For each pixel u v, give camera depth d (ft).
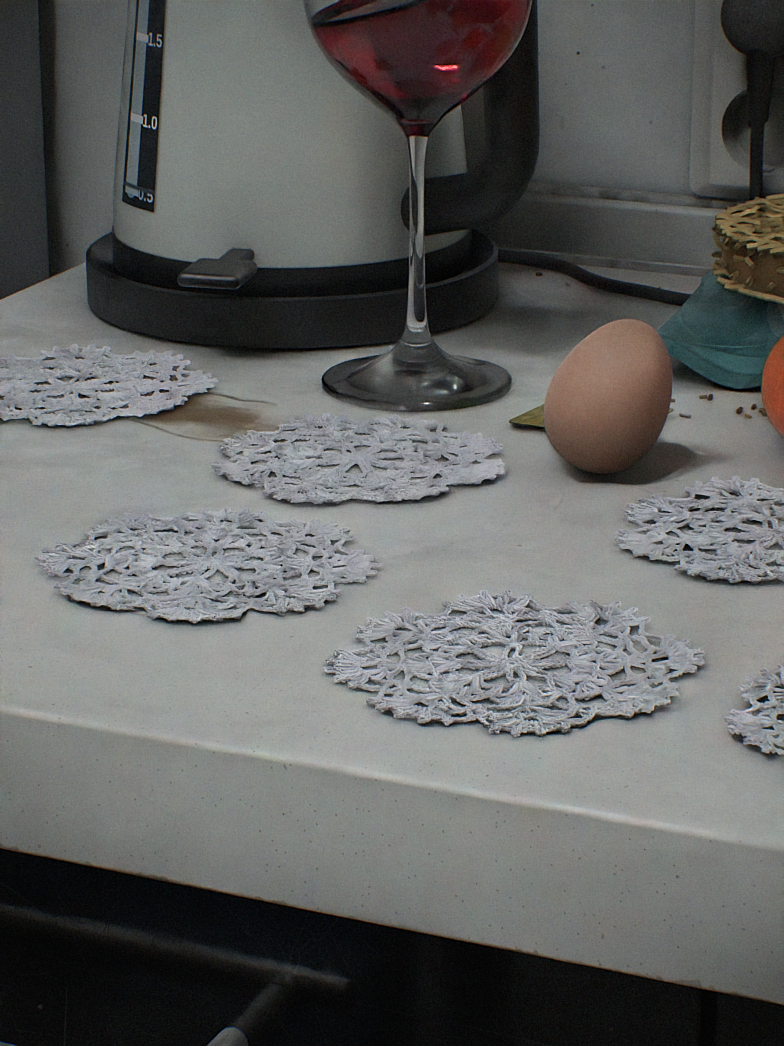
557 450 3.123
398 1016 2.503
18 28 4.265
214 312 3.650
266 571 2.824
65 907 2.621
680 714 2.479
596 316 3.834
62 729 2.476
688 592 2.780
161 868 2.479
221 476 3.145
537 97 3.543
